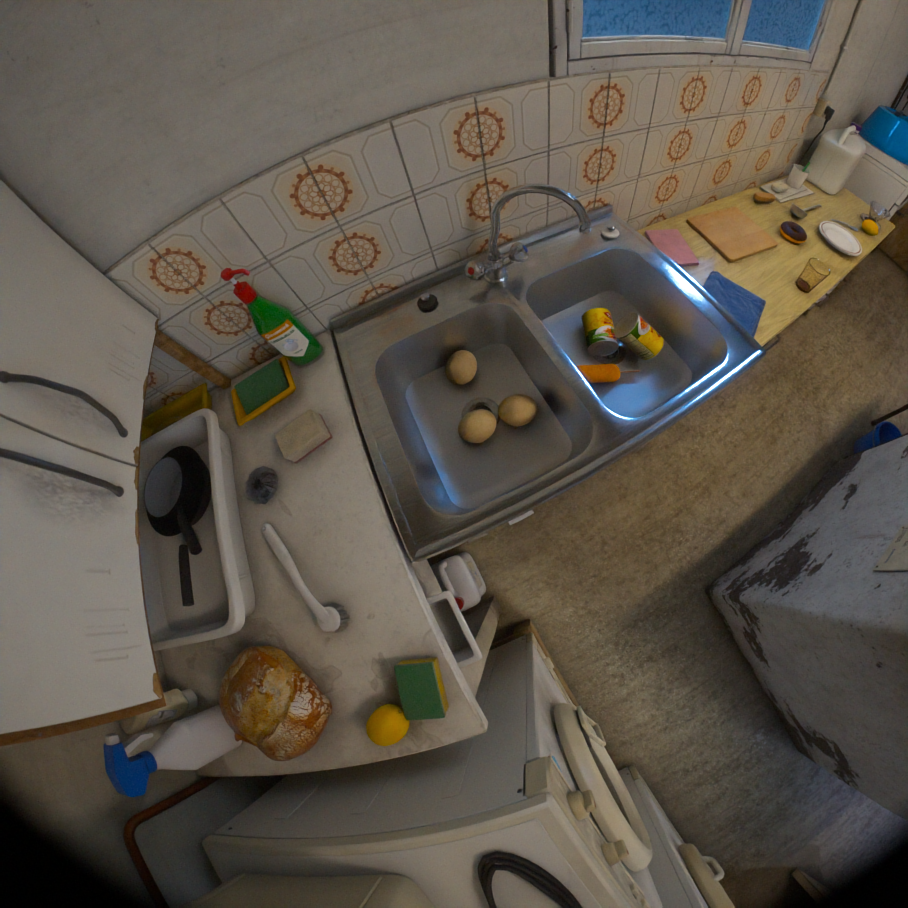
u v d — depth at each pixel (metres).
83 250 0.343
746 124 0.759
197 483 0.540
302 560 0.483
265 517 0.529
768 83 0.641
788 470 1.118
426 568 0.645
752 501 1.092
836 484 0.903
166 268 0.448
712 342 0.638
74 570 0.181
